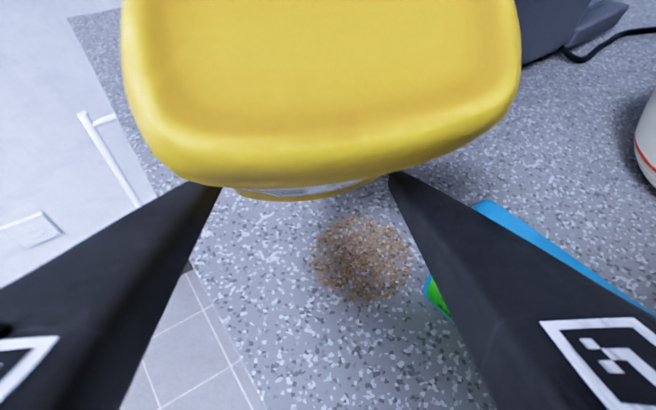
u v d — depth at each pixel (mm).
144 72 54
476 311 74
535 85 359
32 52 626
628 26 436
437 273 95
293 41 57
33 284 71
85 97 714
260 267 228
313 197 156
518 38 61
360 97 59
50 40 627
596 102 342
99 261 80
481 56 61
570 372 54
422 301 215
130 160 862
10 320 62
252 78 57
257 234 244
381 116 59
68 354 56
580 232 247
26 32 608
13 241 830
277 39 57
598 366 55
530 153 296
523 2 289
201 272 226
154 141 57
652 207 261
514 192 269
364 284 219
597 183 276
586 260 233
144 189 938
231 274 225
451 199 118
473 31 61
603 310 67
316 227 248
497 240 92
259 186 69
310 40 58
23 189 765
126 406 983
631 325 63
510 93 61
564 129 316
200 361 1061
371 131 58
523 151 298
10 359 54
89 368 56
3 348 56
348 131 58
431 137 60
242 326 205
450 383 187
